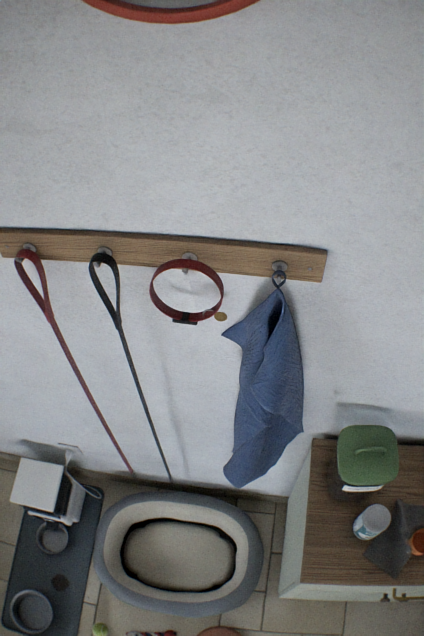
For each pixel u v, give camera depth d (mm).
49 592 1833
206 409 1372
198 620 1786
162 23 479
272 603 1822
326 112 589
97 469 2050
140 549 1901
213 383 1239
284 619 1781
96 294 992
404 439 1392
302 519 1390
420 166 632
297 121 609
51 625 1748
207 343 1089
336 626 1750
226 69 557
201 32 515
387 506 1270
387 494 1289
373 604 1793
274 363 900
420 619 1733
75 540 1971
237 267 844
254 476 1550
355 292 881
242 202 744
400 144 609
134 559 1879
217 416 1402
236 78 566
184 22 475
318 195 711
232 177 706
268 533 1994
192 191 738
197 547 1915
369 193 691
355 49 505
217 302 963
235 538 1856
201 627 1769
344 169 663
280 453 1538
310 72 544
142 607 1732
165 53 545
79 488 1999
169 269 899
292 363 933
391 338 982
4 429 1825
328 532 1239
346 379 1141
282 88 570
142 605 1726
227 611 1726
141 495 1915
